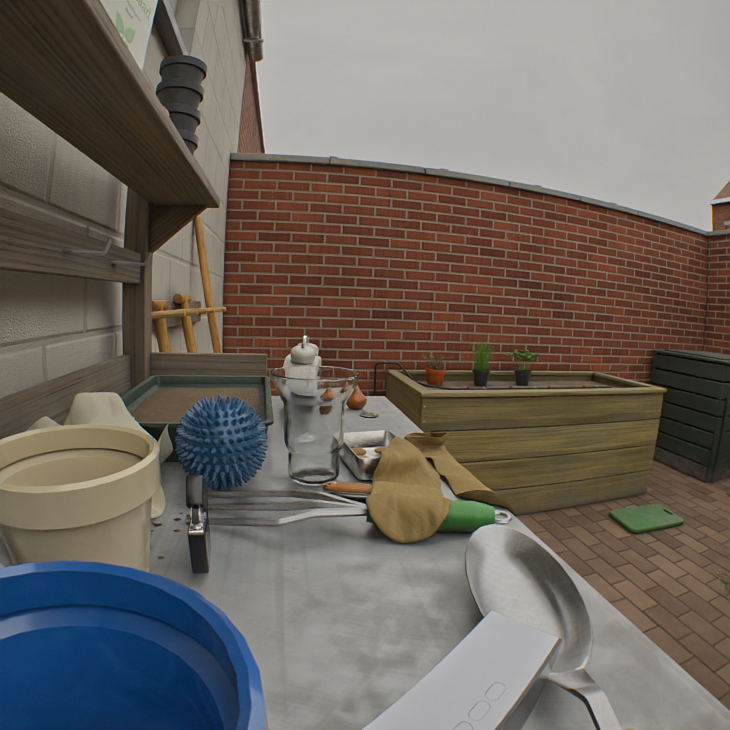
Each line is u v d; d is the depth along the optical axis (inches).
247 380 31.86
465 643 6.66
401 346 104.57
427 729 4.81
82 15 7.58
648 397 87.52
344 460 20.76
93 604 4.72
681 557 62.30
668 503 85.01
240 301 96.25
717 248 116.01
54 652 4.23
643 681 6.75
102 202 27.84
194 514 10.97
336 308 100.49
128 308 30.73
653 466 109.90
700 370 98.95
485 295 106.84
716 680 32.94
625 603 52.65
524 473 83.30
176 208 30.97
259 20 80.71
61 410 19.96
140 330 31.13
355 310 101.37
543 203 106.59
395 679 7.75
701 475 96.10
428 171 98.99
